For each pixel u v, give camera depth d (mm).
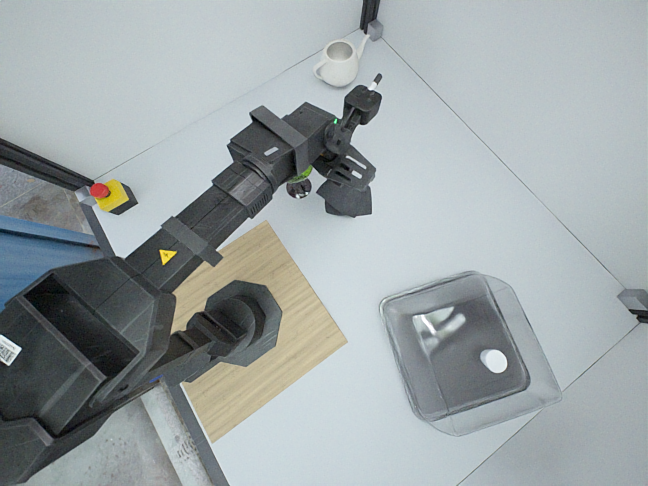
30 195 1609
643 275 526
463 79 614
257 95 717
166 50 515
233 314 489
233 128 693
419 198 635
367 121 329
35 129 495
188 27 504
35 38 395
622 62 381
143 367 156
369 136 679
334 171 362
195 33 520
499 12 475
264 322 553
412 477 497
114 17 428
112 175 667
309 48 721
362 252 605
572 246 599
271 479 501
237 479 502
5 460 124
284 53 686
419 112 694
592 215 543
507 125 587
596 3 369
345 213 572
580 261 590
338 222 624
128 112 573
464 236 609
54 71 441
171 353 286
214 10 506
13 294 868
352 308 575
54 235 1086
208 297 569
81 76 469
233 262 596
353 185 353
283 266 591
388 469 501
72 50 432
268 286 581
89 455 1265
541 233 607
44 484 1240
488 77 561
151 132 648
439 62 642
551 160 549
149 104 586
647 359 479
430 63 666
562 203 583
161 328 164
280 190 647
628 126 416
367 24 730
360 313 572
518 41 476
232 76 651
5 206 1595
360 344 557
